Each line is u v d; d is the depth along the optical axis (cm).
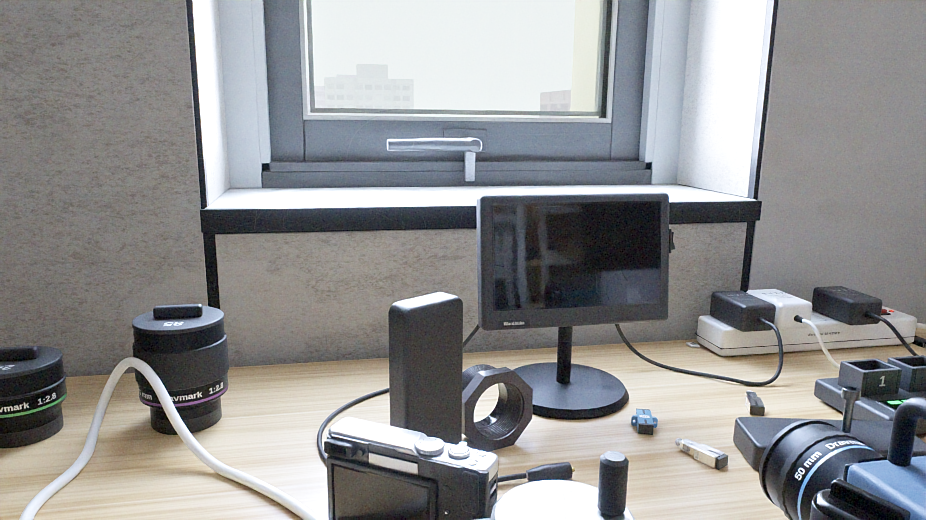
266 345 74.4
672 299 83.5
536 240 60.3
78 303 69.5
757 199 83.2
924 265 90.2
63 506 46.5
